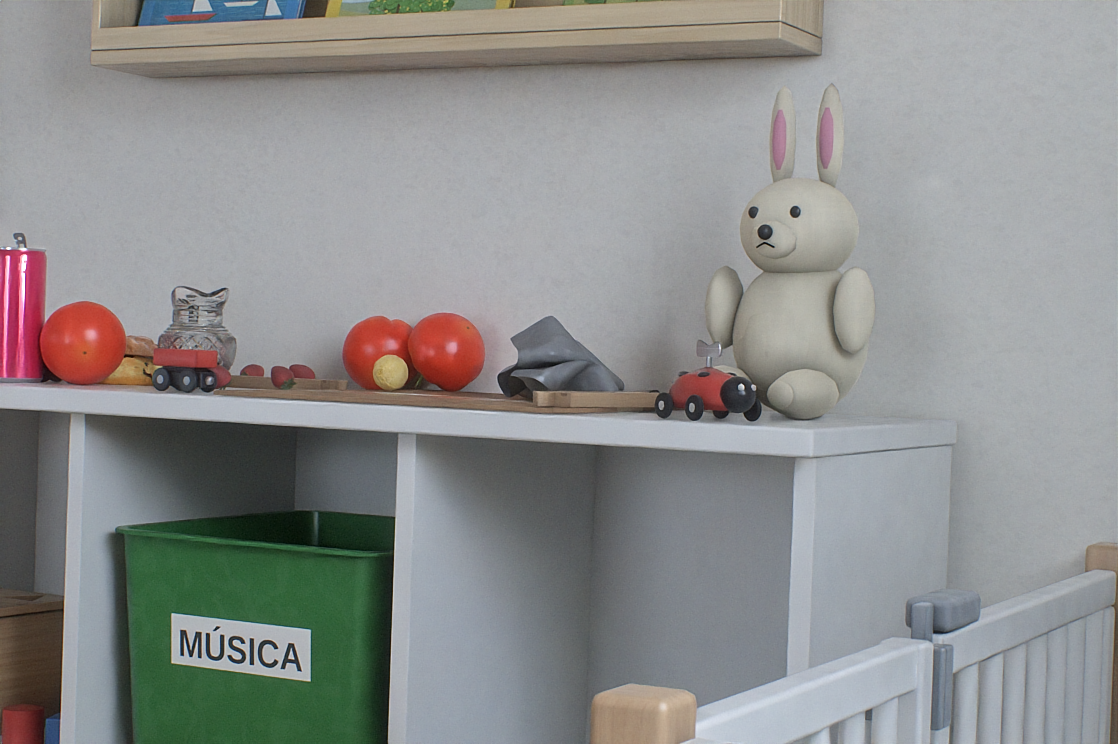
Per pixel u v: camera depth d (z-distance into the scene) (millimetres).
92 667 1938
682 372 1688
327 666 1816
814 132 1976
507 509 1896
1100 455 1851
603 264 2080
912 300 1931
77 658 1919
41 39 2419
